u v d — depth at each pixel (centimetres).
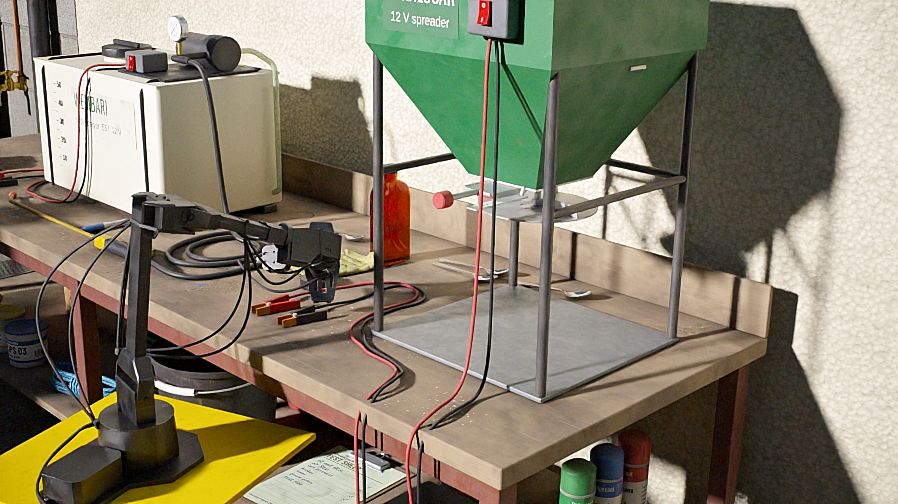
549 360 190.8
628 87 179.0
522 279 233.5
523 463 159.4
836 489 207.8
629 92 180.4
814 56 193.9
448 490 230.0
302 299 219.9
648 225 226.3
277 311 212.7
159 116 250.4
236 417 204.5
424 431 166.9
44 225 265.0
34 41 384.3
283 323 204.8
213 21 319.7
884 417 198.1
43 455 189.2
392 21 181.1
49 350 308.2
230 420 203.3
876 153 189.5
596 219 235.5
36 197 288.9
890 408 196.9
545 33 159.4
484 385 182.9
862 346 198.4
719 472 211.3
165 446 184.8
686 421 229.4
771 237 207.0
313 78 292.7
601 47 167.1
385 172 194.6
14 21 406.4
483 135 167.8
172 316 212.5
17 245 257.1
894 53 183.8
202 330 205.6
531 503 235.1
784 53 197.8
